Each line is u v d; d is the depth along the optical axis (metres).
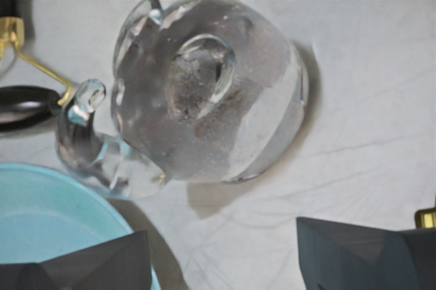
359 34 0.338
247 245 0.343
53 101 0.366
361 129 0.333
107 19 0.378
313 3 0.346
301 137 0.341
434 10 0.329
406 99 0.329
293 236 0.337
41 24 0.389
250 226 0.343
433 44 0.328
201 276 0.348
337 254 0.135
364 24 0.338
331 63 0.341
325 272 0.146
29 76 0.388
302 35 0.346
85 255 0.145
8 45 0.380
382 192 0.327
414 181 0.324
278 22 0.350
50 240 0.367
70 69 0.381
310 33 0.345
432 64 0.327
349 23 0.340
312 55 0.344
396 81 0.331
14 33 0.376
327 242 0.142
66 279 0.125
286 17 0.350
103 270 0.136
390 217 0.325
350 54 0.339
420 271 0.096
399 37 0.333
